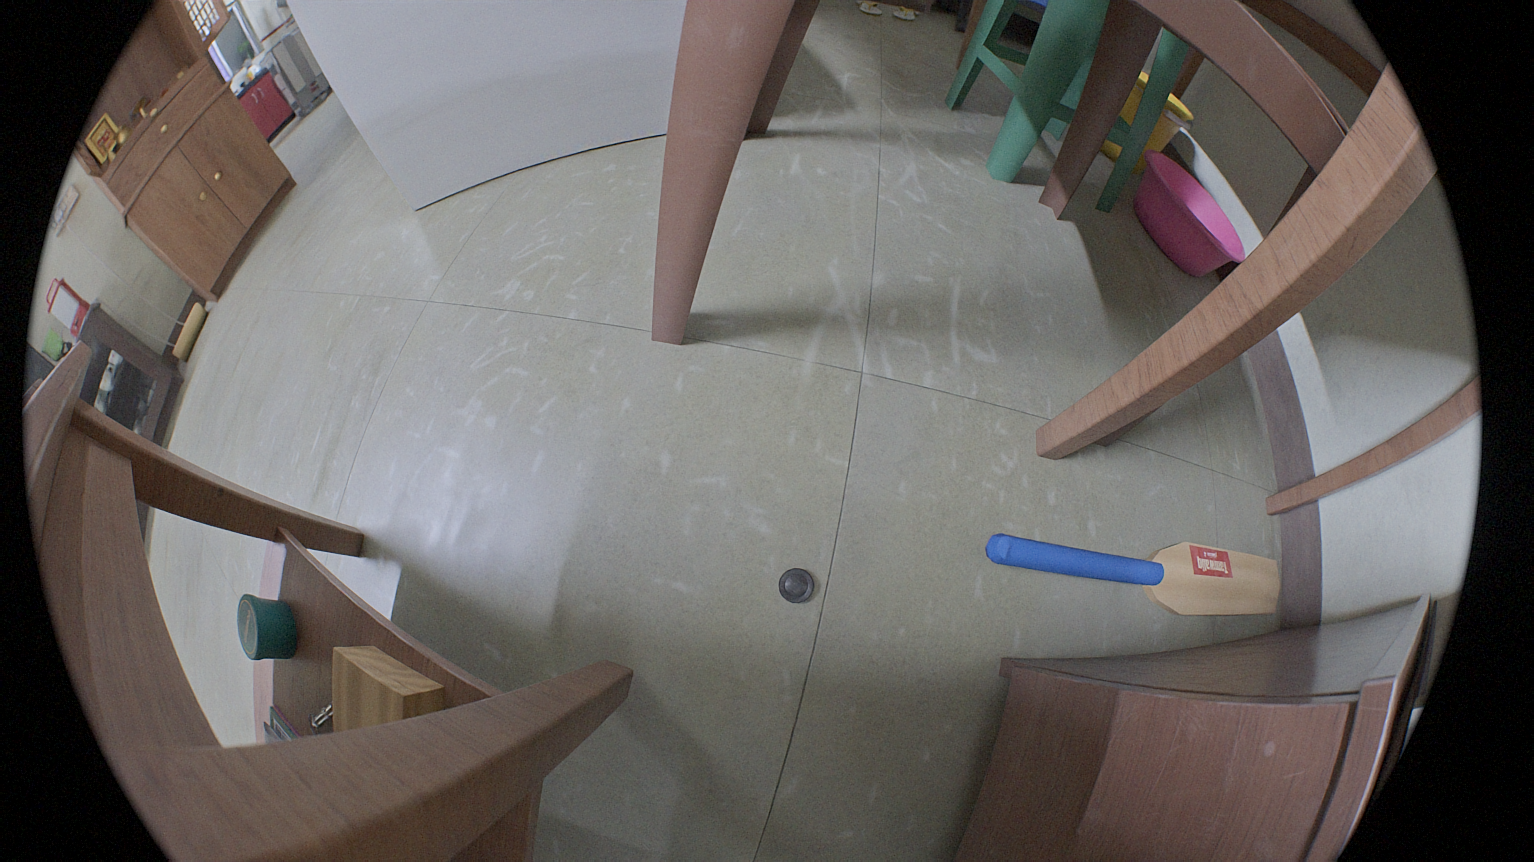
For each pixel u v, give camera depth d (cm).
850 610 33.8
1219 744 6.2
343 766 5.2
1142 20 18.3
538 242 50.6
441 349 44.5
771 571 35.2
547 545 35.9
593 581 34.8
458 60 35.5
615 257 48.8
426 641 31.4
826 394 41.4
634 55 44.7
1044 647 31.2
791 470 38.6
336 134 94.1
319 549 27.9
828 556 35.6
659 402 41.3
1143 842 6.5
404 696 15.2
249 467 37.7
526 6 32.2
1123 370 25.9
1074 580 33.5
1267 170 29.5
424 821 5.9
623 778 27.7
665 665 32.1
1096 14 24.7
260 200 64.9
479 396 41.8
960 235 50.5
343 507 36.4
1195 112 47.4
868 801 26.6
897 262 48.2
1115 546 34.4
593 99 50.0
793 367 42.6
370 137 39.0
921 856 23.4
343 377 43.6
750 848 24.9
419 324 46.3
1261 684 6.8
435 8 26.1
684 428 40.2
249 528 18.5
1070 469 38.0
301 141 111.8
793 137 58.9
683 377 42.3
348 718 13.7
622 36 41.2
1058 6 27.7
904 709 30.1
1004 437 39.5
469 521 36.5
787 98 64.9
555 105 49.0
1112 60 26.5
